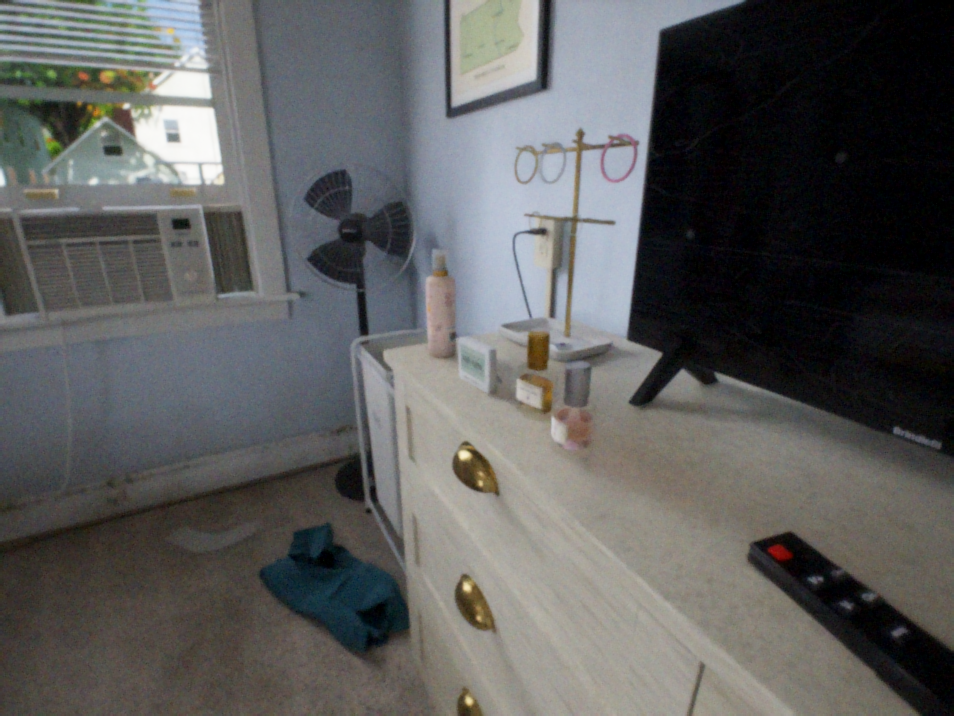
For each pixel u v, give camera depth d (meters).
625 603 0.372
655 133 0.605
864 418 0.447
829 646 0.282
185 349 1.622
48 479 1.524
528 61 1.041
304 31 1.519
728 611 0.309
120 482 1.622
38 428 1.471
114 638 1.177
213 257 1.634
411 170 1.750
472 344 0.652
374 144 1.736
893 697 0.251
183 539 1.522
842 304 0.448
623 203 0.879
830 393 0.470
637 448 0.511
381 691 1.067
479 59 1.213
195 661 1.125
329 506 1.709
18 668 1.087
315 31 1.534
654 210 0.626
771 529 0.385
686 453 0.501
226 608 1.277
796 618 0.302
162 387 1.620
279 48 1.499
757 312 0.525
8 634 1.173
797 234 0.474
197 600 1.300
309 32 1.527
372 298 1.909
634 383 0.686
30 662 1.103
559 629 0.484
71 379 1.479
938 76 0.359
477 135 1.298
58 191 1.367
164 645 1.163
